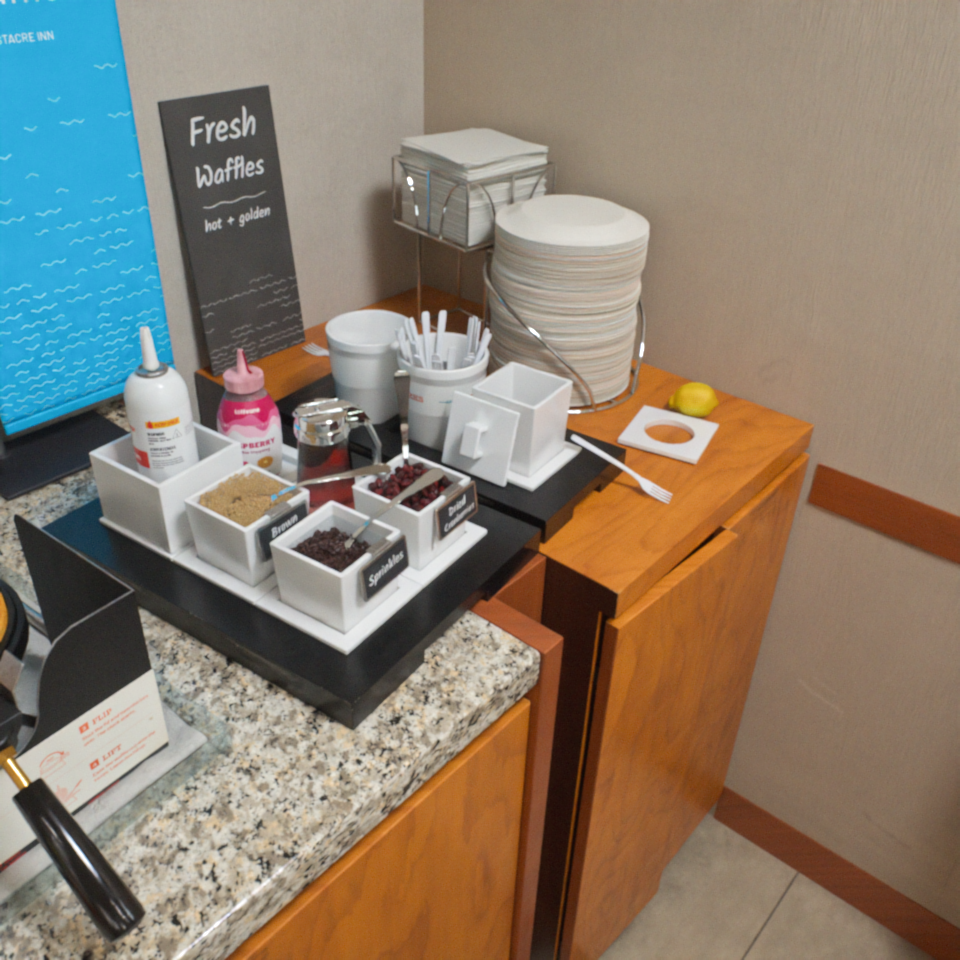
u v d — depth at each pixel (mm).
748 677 1636
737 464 1281
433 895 998
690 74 1297
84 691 730
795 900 1732
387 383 1261
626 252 1290
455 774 928
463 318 1671
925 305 1215
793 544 1496
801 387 1377
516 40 1457
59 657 698
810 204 1260
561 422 1187
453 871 1015
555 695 1022
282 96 1404
